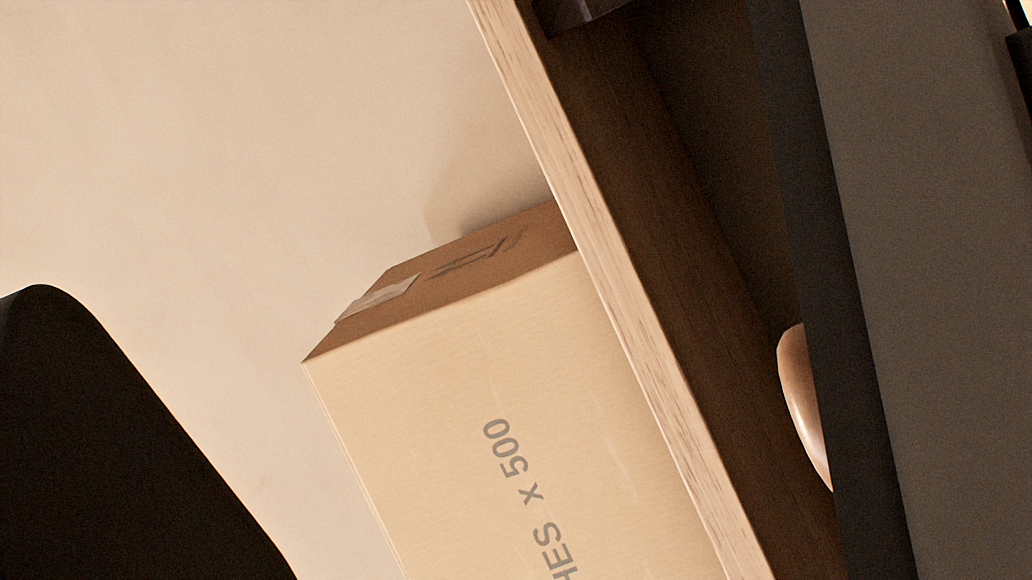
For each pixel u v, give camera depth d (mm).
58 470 85
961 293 65
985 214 66
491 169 1592
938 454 61
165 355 1662
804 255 69
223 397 1661
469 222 1603
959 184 68
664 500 1367
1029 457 59
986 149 68
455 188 1600
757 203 1566
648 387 1330
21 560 81
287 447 1660
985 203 67
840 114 72
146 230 1645
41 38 1629
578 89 1351
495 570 1395
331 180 1614
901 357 64
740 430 1397
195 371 1661
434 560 1400
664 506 1368
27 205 1657
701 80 1555
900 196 69
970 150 69
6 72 1639
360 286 1626
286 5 1594
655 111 1518
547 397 1364
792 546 1406
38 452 85
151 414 94
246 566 96
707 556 1371
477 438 1377
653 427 1358
